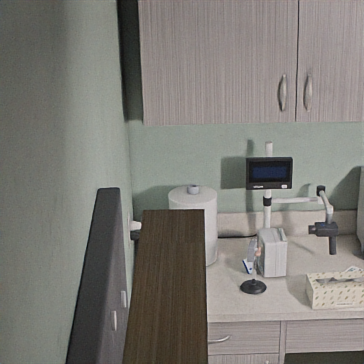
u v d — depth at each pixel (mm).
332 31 2389
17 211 816
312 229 2765
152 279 487
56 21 1115
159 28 2402
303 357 3436
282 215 3057
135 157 2969
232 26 2392
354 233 3089
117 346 1466
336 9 2351
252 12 2367
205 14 2375
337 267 2864
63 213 1157
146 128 2907
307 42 2411
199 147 2941
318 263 2896
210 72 2474
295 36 2402
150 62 2461
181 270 495
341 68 2451
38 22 959
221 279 2826
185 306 458
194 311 453
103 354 1189
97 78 1738
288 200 2919
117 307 1493
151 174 3004
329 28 2384
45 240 990
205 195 2812
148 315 452
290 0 2342
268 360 2752
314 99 2510
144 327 441
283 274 2810
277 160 2804
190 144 2936
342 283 2620
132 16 2686
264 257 2775
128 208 2800
